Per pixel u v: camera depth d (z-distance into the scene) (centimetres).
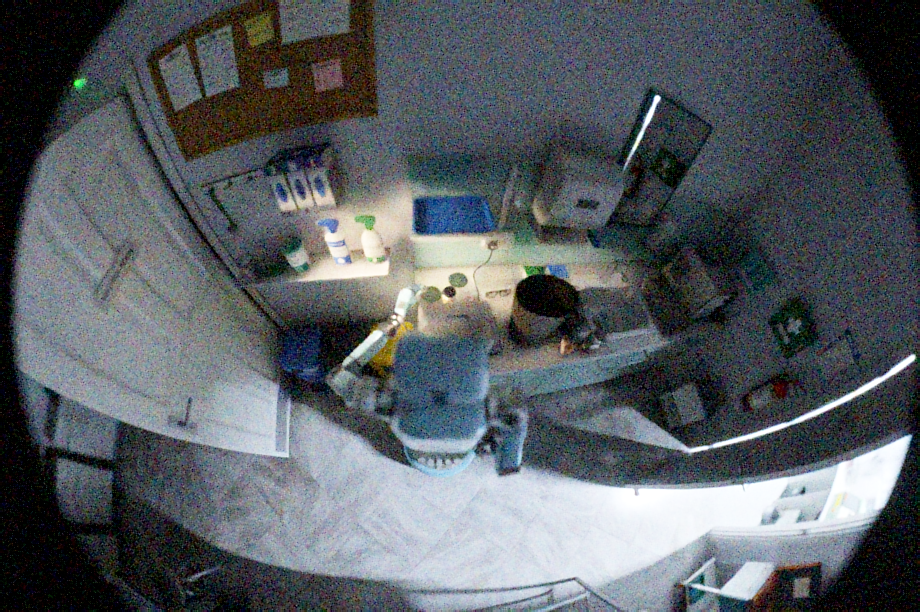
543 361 108.7
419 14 41.2
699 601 64.9
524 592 101.4
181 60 23.3
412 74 56.6
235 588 62.0
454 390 45.1
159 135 37.1
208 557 68.3
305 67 45.4
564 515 135.5
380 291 143.4
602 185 79.7
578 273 142.0
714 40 35.3
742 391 120.8
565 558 116.3
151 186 44.5
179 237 65.5
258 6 24.0
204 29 20.4
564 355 111.3
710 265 122.0
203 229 77.3
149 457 90.9
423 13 41.1
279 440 130.4
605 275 136.2
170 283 61.7
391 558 110.1
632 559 110.6
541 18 43.8
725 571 73.1
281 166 61.1
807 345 67.2
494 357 107.6
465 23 45.0
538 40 49.9
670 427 166.5
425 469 130.1
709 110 61.5
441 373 44.8
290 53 40.1
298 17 32.0
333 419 158.6
